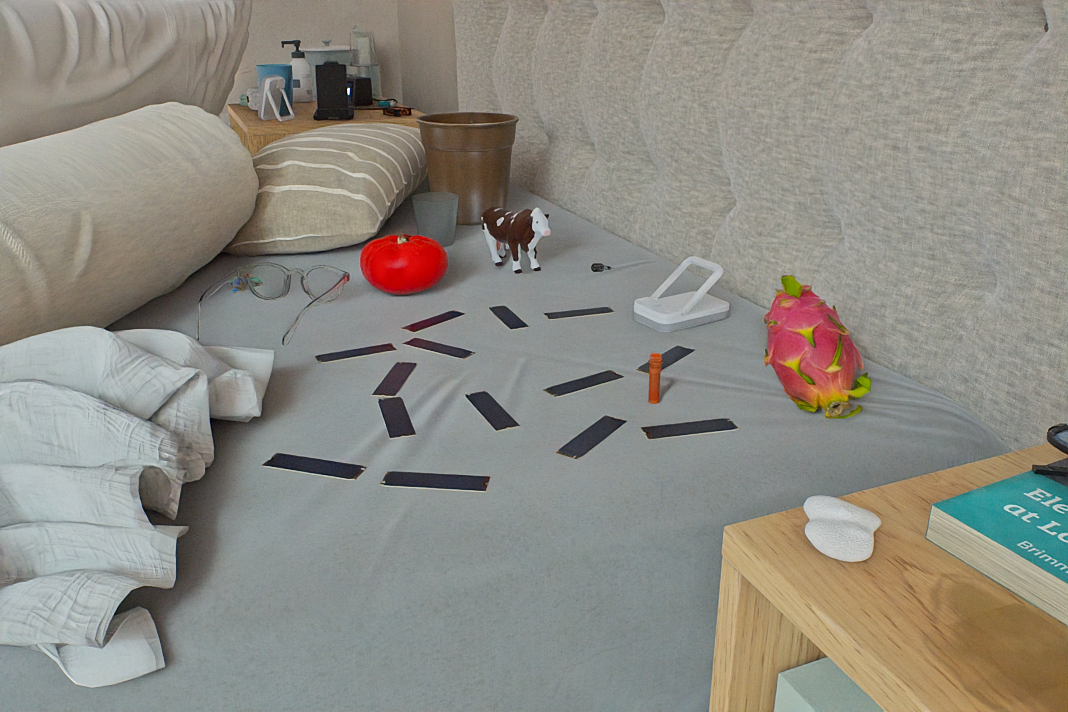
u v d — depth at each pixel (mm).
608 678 638
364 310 1029
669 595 638
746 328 965
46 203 816
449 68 2500
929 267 866
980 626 406
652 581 631
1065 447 473
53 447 622
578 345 923
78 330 686
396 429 743
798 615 433
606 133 1414
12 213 776
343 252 1261
